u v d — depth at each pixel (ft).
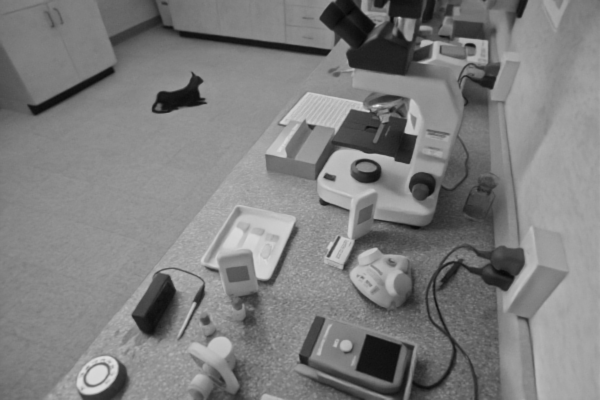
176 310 2.004
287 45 12.870
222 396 1.676
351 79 4.243
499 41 4.372
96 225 6.549
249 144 8.521
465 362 1.802
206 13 12.784
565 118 1.857
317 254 2.309
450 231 2.464
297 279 2.167
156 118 9.381
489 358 1.817
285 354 1.827
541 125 2.191
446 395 1.687
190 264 2.240
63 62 9.574
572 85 1.869
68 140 8.590
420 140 2.211
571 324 1.350
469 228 2.486
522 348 1.605
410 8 1.794
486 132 3.408
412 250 2.339
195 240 2.386
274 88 10.710
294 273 2.199
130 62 12.092
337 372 1.657
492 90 3.373
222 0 12.301
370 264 2.066
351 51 1.988
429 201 2.444
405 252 2.326
